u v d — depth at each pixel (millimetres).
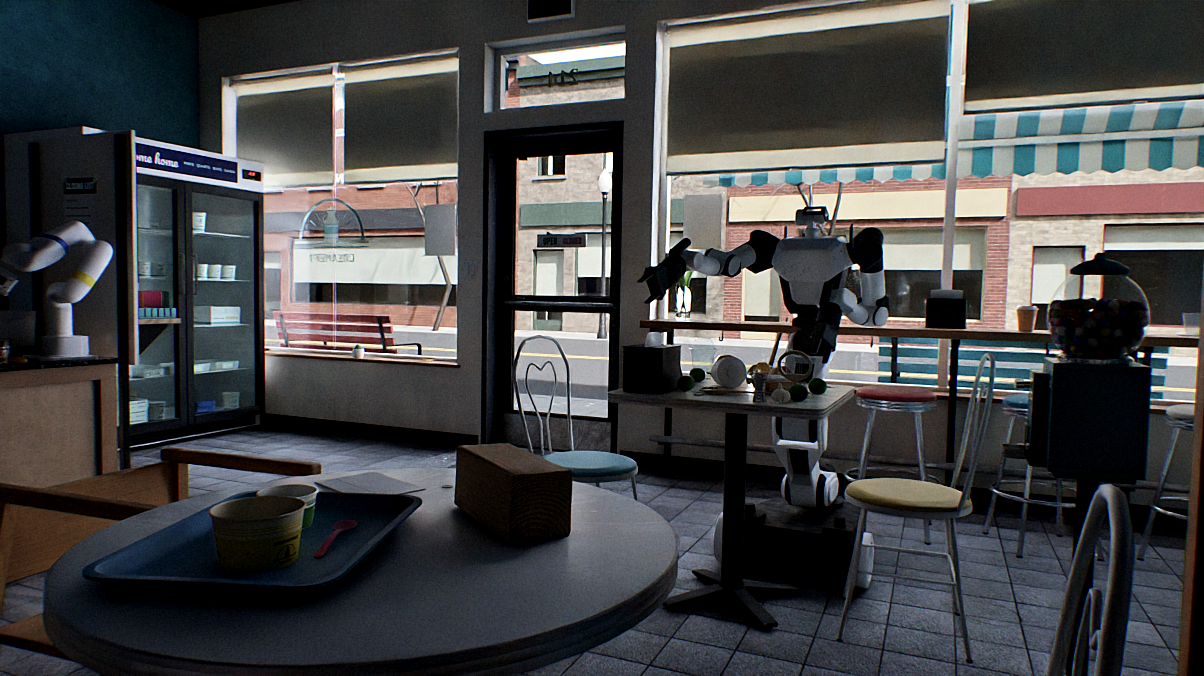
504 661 713
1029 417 1990
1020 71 3992
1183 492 3529
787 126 4472
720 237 4728
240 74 6031
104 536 996
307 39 5749
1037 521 3833
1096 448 1855
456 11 5226
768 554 3003
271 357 6038
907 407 3453
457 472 1152
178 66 6039
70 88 5305
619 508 1171
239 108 6168
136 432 4995
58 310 3000
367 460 4925
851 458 4099
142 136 5793
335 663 669
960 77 4142
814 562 2923
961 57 4136
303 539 990
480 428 5303
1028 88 3982
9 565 1282
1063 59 3914
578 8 4870
